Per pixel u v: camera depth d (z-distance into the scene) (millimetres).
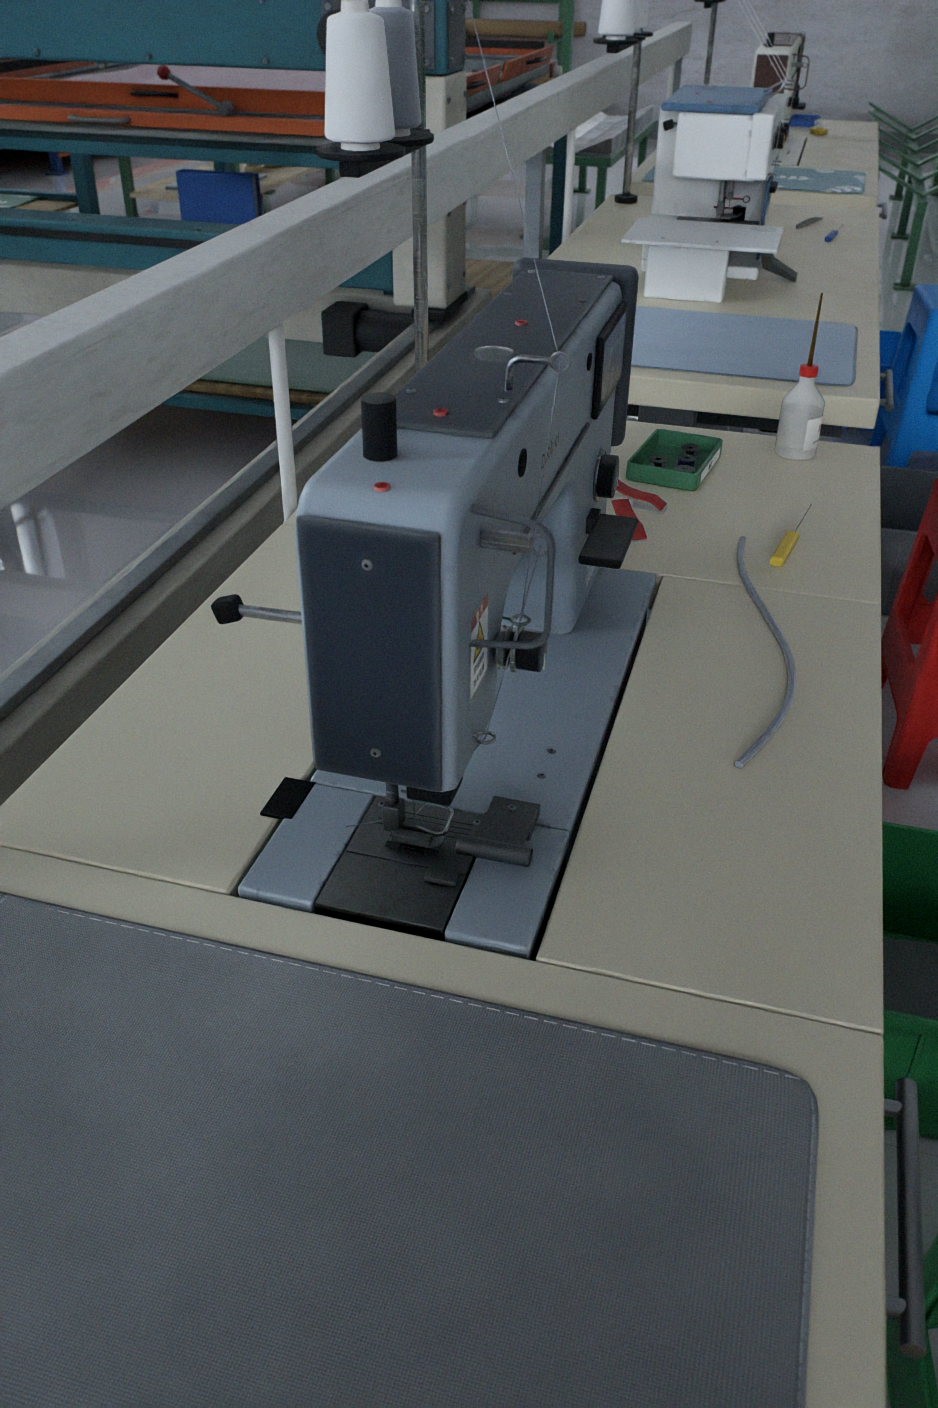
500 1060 588
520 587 924
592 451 885
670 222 1865
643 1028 611
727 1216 518
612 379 887
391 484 565
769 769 799
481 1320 478
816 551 1079
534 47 3919
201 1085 574
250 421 3502
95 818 750
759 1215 519
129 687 879
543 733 829
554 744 818
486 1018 612
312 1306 483
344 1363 464
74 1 2297
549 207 6187
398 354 2239
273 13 2208
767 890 699
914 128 6197
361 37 977
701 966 647
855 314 1741
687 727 840
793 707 863
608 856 723
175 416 3533
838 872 713
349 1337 472
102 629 1388
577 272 914
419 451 600
